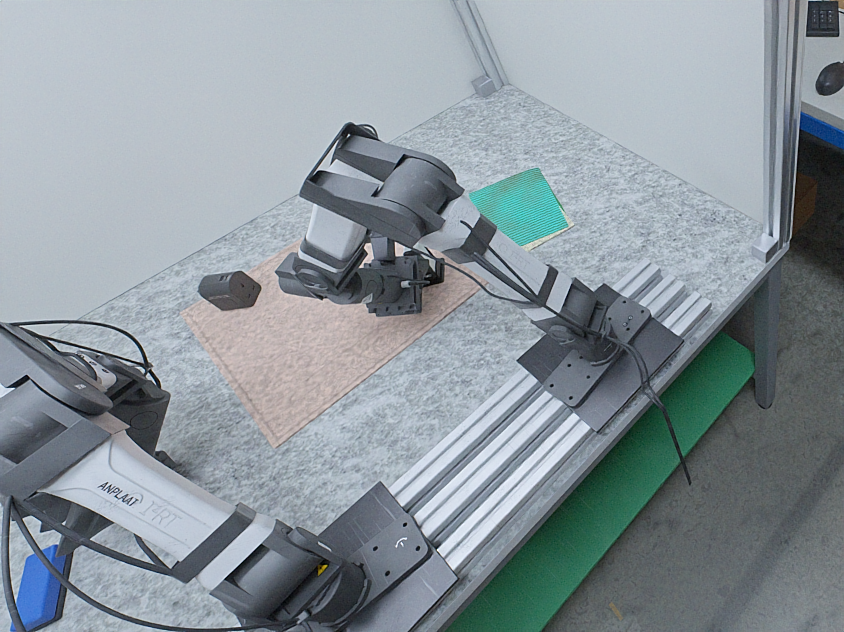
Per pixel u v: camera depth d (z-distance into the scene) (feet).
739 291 3.304
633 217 3.721
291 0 3.426
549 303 2.421
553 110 4.517
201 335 3.226
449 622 2.466
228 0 3.197
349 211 1.954
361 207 1.929
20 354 1.689
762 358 4.685
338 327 3.227
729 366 5.030
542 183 3.941
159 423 2.499
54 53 2.781
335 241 2.266
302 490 2.656
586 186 3.930
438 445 2.637
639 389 2.900
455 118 4.494
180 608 2.363
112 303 3.415
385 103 4.164
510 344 3.127
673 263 3.457
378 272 2.817
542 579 4.003
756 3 2.471
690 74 3.102
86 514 2.346
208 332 3.238
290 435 2.820
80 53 2.849
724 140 3.303
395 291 2.912
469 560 2.361
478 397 2.929
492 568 2.476
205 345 3.182
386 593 2.237
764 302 3.970
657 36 3.071
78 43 2.828
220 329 3.248
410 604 2.210
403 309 2.992
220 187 3.597
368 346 3.138
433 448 2.629
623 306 3.044
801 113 3.826
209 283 3.191
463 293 3.351
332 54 3.738
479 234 2.190
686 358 3.109
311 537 2.044
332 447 2.785
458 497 2.482
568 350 2.917
